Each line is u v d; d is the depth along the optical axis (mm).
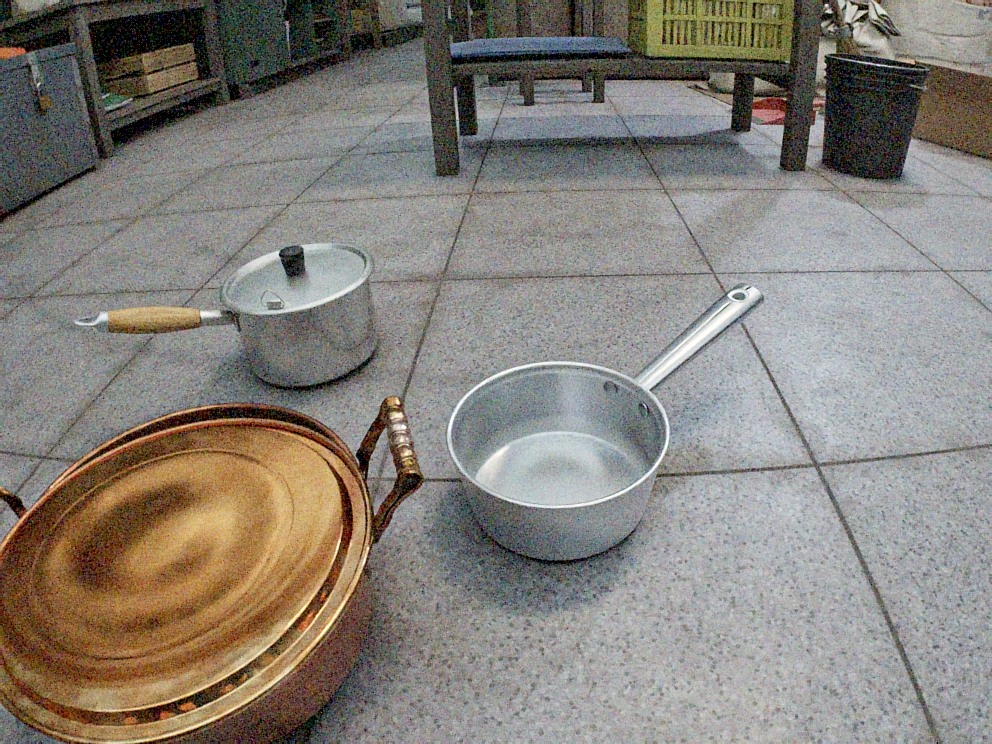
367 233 1039
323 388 636
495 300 802
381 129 1850
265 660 229
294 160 1561
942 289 793
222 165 1587
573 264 894
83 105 1643
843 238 964
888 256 897
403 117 2013
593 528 403
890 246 933
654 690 337
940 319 718
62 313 816
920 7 2118
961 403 564
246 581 264
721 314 545
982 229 1007
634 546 443
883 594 380
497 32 2600
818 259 891
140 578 259
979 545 403
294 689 277
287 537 293
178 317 559
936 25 2104
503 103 2164
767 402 590
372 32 5216
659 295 800
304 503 317
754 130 1705
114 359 693
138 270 949
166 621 237
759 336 701
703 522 459
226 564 275
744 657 352
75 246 1088
